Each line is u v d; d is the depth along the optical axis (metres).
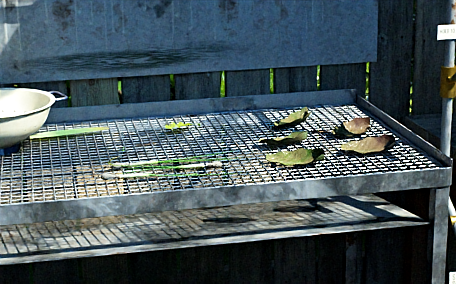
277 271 2.577
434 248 1.935
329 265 2.606
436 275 1.954
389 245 2.627
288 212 2.089
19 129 1.972
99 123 2.268
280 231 1.910
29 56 2.271
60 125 2.274
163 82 2.367
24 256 1.806
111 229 2.004
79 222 2.090
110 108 2.298
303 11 2.383
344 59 2.441
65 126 2.245
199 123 2.356
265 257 2.558
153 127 2.228
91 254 1.796
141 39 2.316
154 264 2.497
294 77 2.435
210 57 2.365
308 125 2.234
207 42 2.353
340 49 2.431
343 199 2.204
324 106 2.403
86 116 2.291
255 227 1.957
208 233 1.923
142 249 1.816
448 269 2.690
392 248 2.631
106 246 1.854
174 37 2.332
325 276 2.613
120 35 2.303
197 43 2.348
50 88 2.313
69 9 2.260
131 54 2.319
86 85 2.329
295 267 2.585
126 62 2.324
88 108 2.287
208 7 2.329
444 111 2.015
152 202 1.776
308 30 2.399
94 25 2.283
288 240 2.559
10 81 2.278
